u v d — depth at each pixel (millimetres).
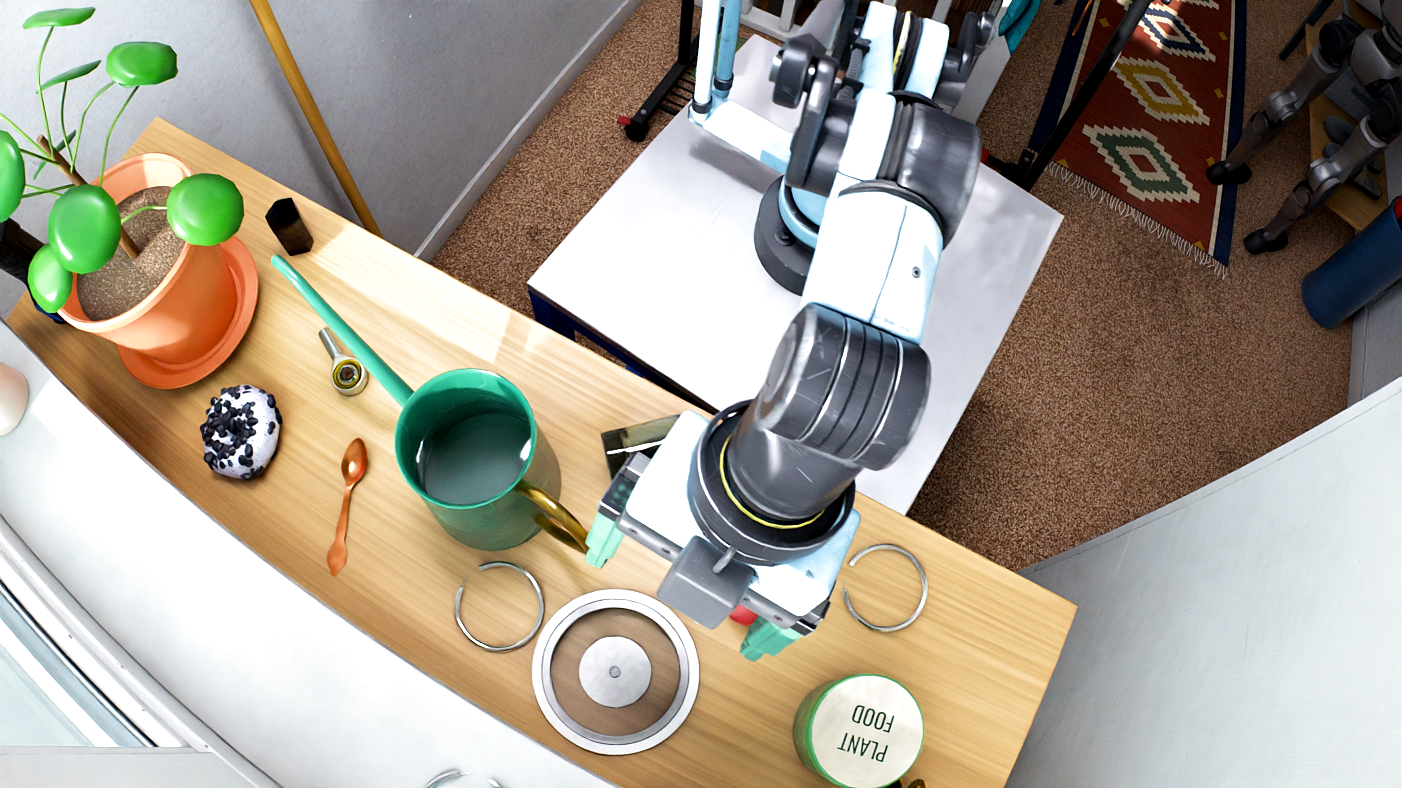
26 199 726
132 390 671
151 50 451
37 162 720
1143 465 1751
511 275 1818
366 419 681
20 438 536
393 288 728
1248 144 1924
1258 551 670
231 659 497
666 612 633
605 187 1919
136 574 510
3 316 758
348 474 659
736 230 973
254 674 495
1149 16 2351
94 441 543
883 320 288
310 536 639
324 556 635
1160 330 1889
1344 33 1451
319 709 492
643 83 2046
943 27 507
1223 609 685
